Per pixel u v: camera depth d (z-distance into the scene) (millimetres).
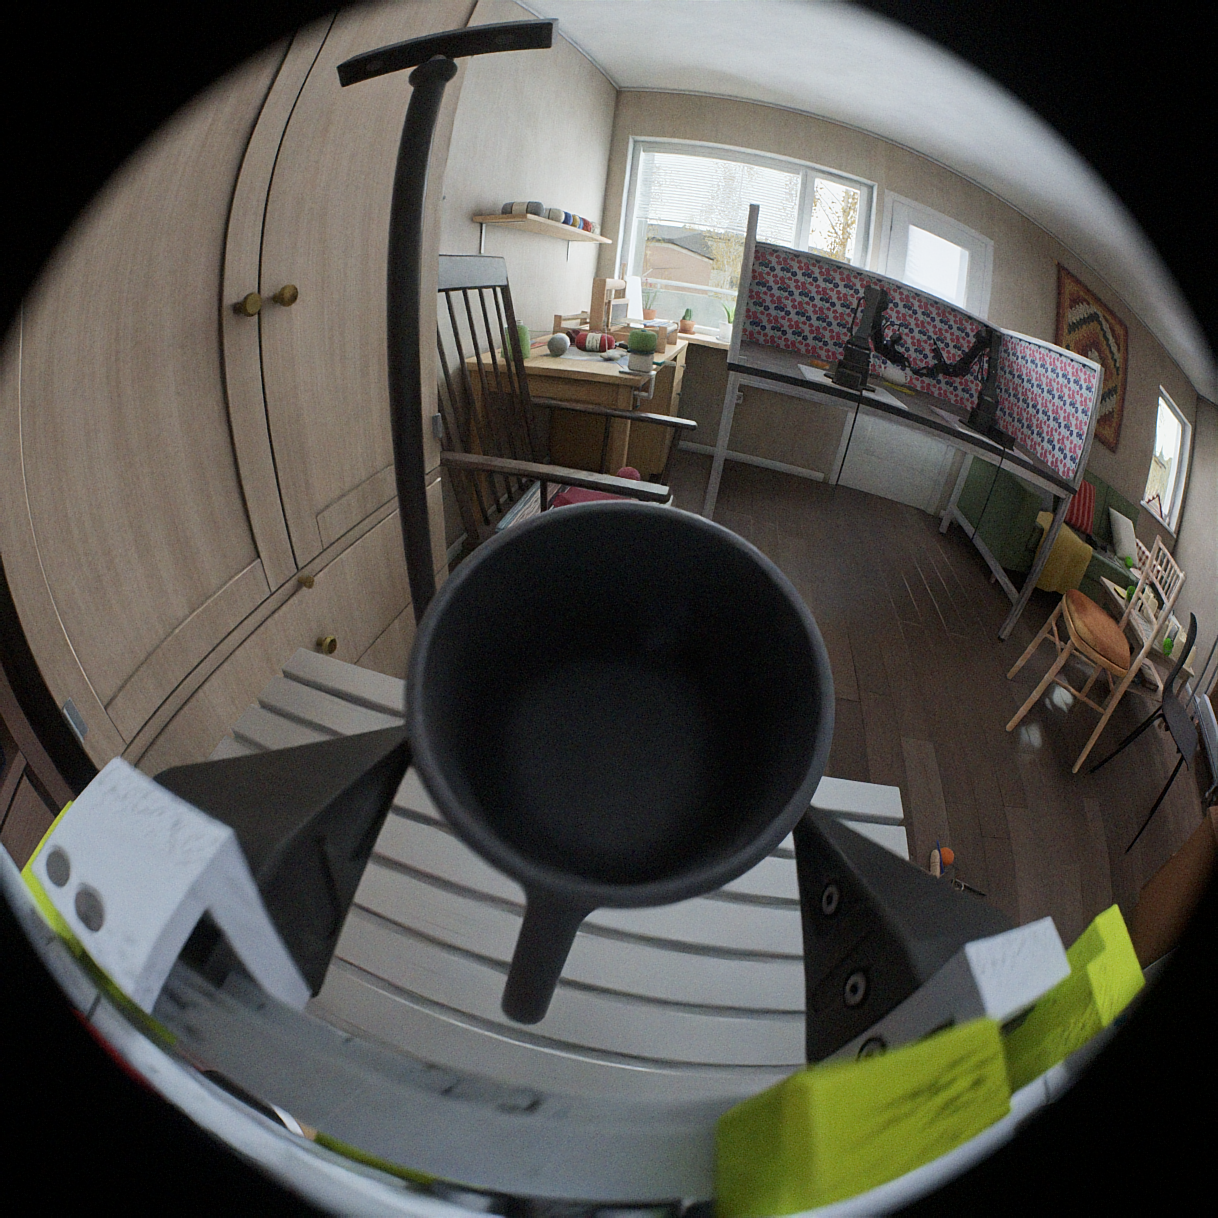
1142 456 1861
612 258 2549
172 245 214
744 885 319
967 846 1040
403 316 213
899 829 355
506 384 1600
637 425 2511
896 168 1631
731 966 270
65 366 152
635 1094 195
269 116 181
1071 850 947
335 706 412
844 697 1491
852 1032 50
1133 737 972
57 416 170
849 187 1901
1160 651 1144
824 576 2074
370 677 445
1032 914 812
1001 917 52
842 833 88
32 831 159
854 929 64
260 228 320
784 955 277
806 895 84
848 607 1902
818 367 1934
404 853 315
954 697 1520
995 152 776
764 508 2566
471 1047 212
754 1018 246
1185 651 715
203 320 322
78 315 134
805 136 1708
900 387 2060
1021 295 1804
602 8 605
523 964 84
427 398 802
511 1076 199
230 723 512
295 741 374
